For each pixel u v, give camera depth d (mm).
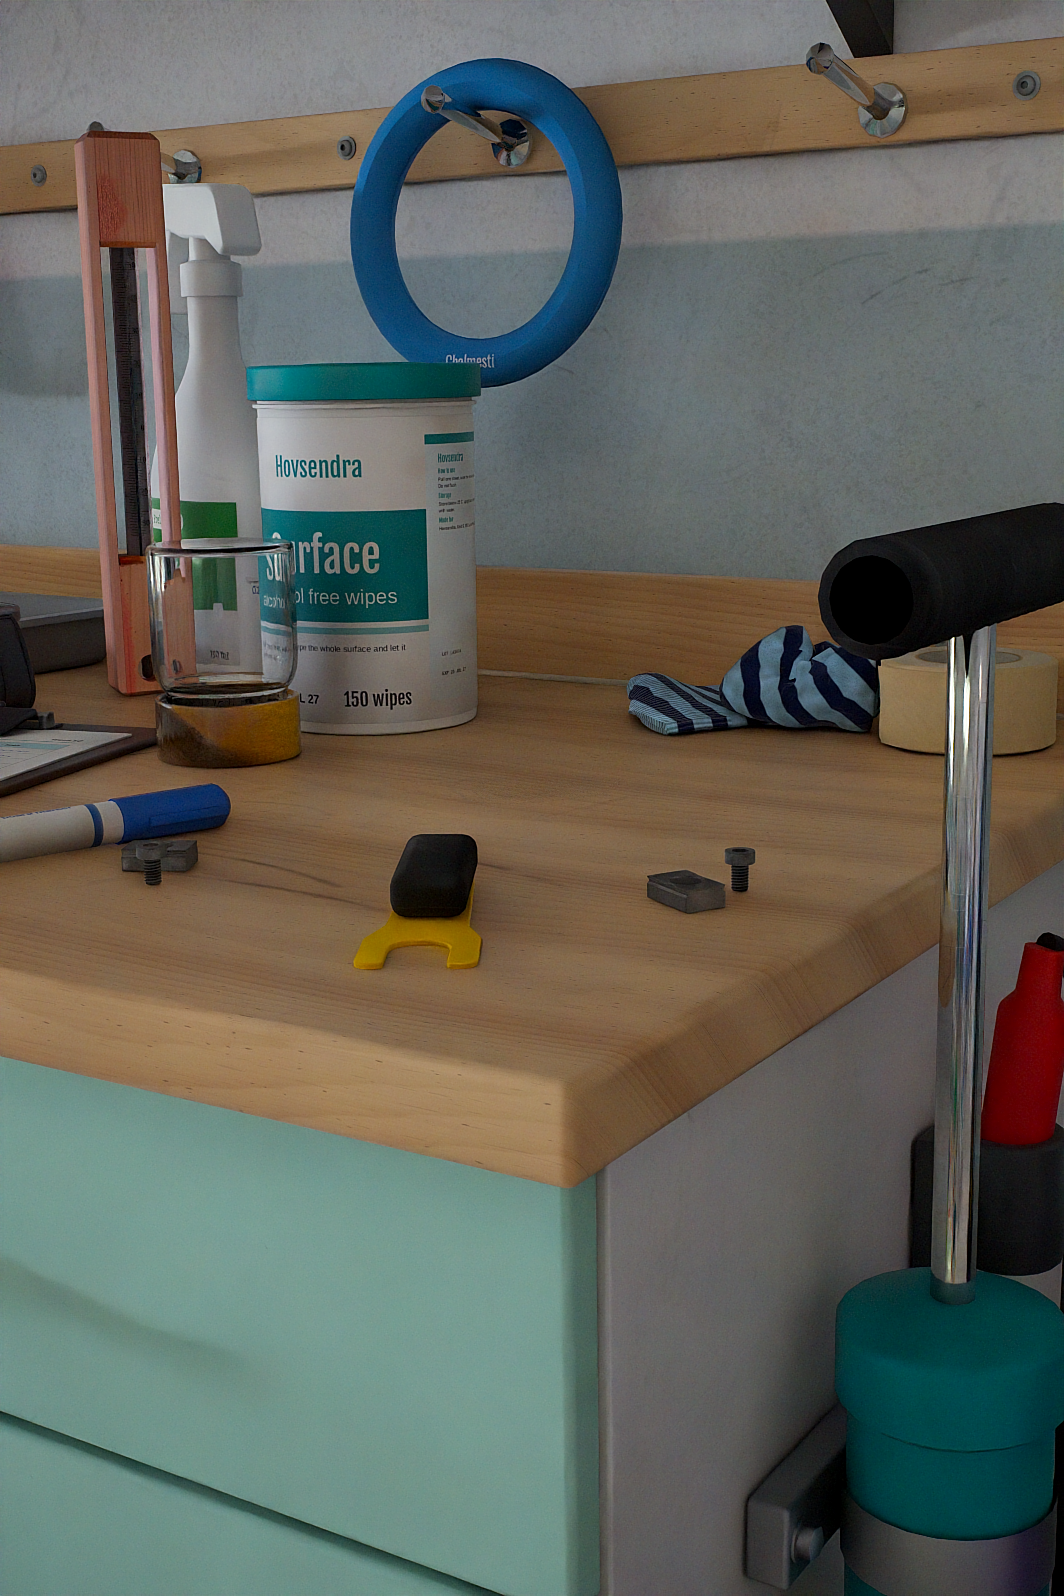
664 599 1064
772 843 721
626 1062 503
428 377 918
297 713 897
